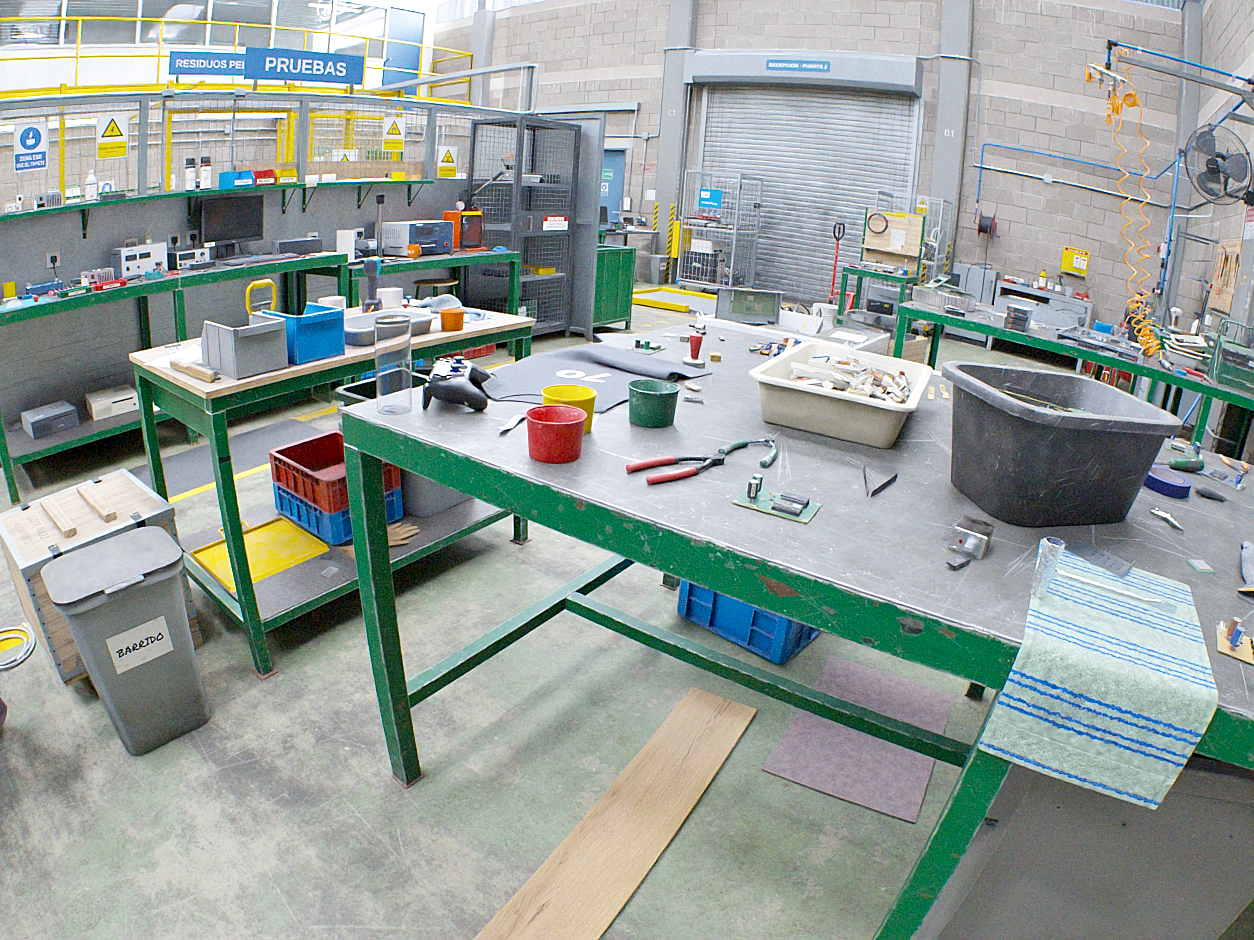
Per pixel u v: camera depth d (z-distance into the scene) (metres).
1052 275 7.446
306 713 1.616
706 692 1.859
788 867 1.314
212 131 7.014
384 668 1.312
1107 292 7.101
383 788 1.429
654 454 1.031
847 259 8.840
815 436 1.166
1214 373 2.651
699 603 2.166
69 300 2.423
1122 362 2.784
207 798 1.282
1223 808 0.699
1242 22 3.579
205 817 1.230
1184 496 1.031
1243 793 0.656
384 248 4.567
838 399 1.127
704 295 8.758
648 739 1.684
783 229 9.202
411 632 2.011
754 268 9.274
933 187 7.778
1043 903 0.871
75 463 2.877
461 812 1.399
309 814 1.313
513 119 4.821
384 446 1.091
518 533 2.580
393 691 1.346
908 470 1.049
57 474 2.734
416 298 4.694
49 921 0.855
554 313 6.148
